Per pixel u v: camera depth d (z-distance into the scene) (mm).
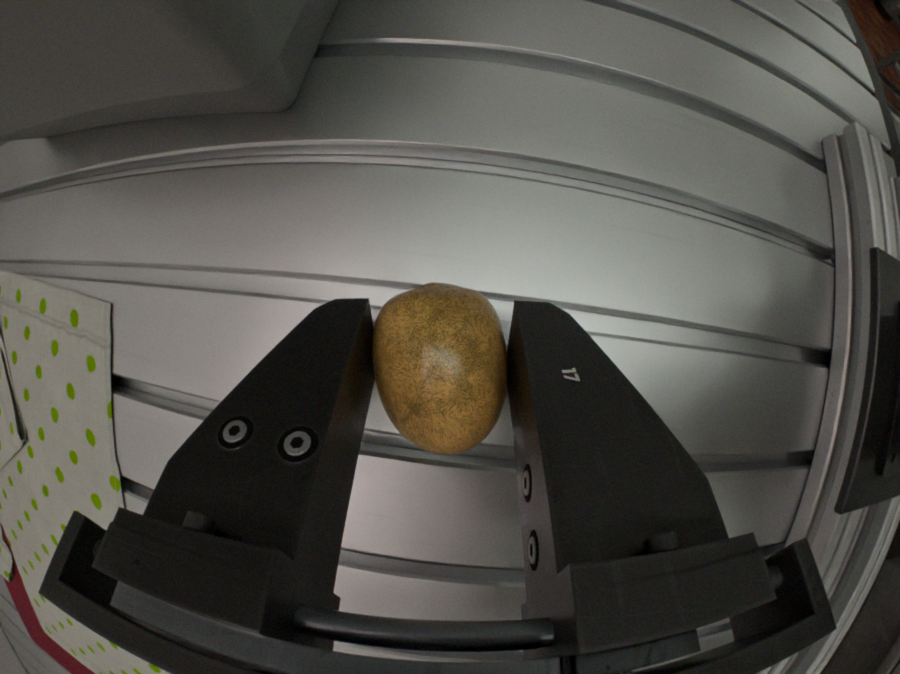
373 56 131
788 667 122
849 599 104
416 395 88
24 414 139
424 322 87
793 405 130
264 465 61
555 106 130
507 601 136
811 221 127
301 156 145
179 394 149
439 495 135
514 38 129
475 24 129
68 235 137
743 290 130
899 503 100
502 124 131
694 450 132
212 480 57
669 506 54
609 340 132
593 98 129
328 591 61
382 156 144
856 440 97
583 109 129
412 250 133
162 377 137
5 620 159
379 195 133
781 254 128
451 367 86
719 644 135
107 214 136
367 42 132
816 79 123
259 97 102
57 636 145
